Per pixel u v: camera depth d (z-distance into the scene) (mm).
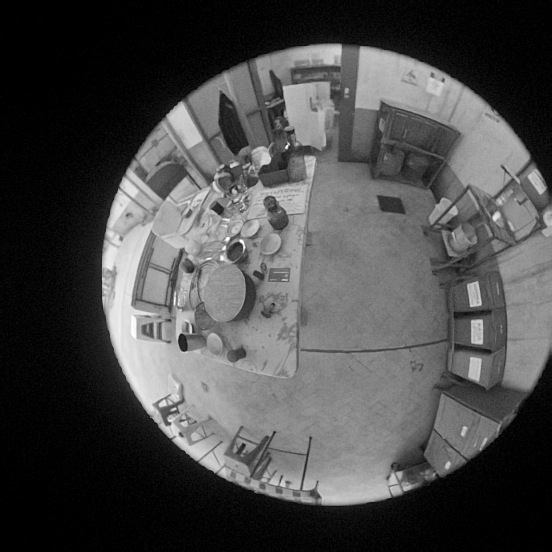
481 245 676
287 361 424
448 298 1196
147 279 833
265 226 573
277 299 485
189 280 502
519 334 451
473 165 790
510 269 623
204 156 1256
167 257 1141
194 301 474
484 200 656
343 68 462
